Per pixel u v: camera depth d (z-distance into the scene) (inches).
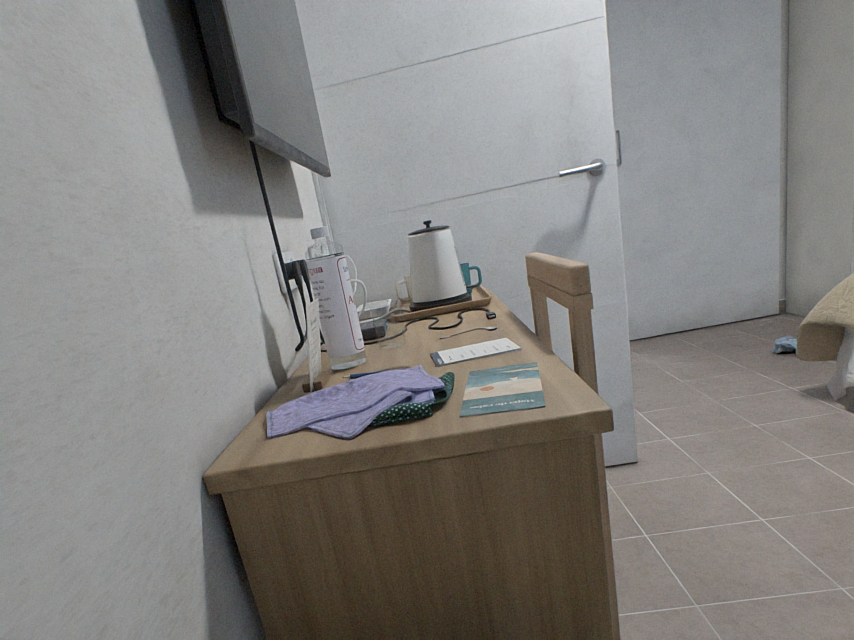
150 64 29.78
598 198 71.63
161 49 31.52
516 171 71.50
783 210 135.89
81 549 18.37
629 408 79.70
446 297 60.39
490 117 69.87
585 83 67.86
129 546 20.93
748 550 59.00
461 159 71.62
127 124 26.22
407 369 37.22
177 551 24.20
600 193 71.43
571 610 28.70
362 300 78.24
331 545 28.52
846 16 108.15
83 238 21.35
